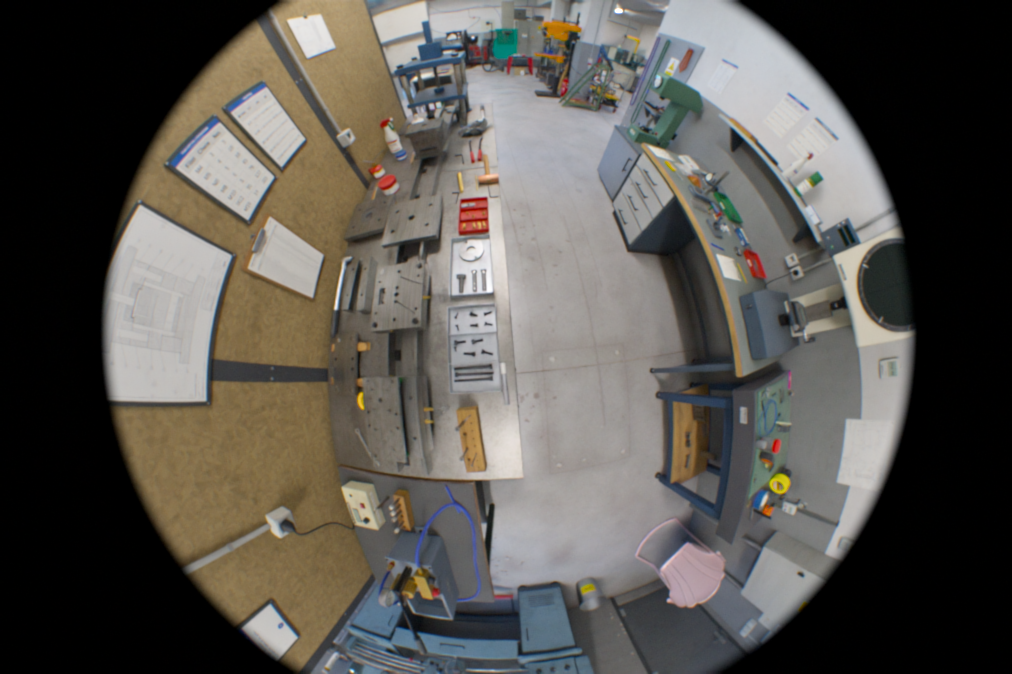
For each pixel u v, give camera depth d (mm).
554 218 1712
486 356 650
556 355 1454
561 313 1519
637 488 1219
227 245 208
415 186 784
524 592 893
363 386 499
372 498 499
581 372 1430
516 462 583
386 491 542
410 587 289
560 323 1503
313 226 542
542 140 2044
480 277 706
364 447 576
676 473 1043
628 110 1424
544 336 1482
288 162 323
